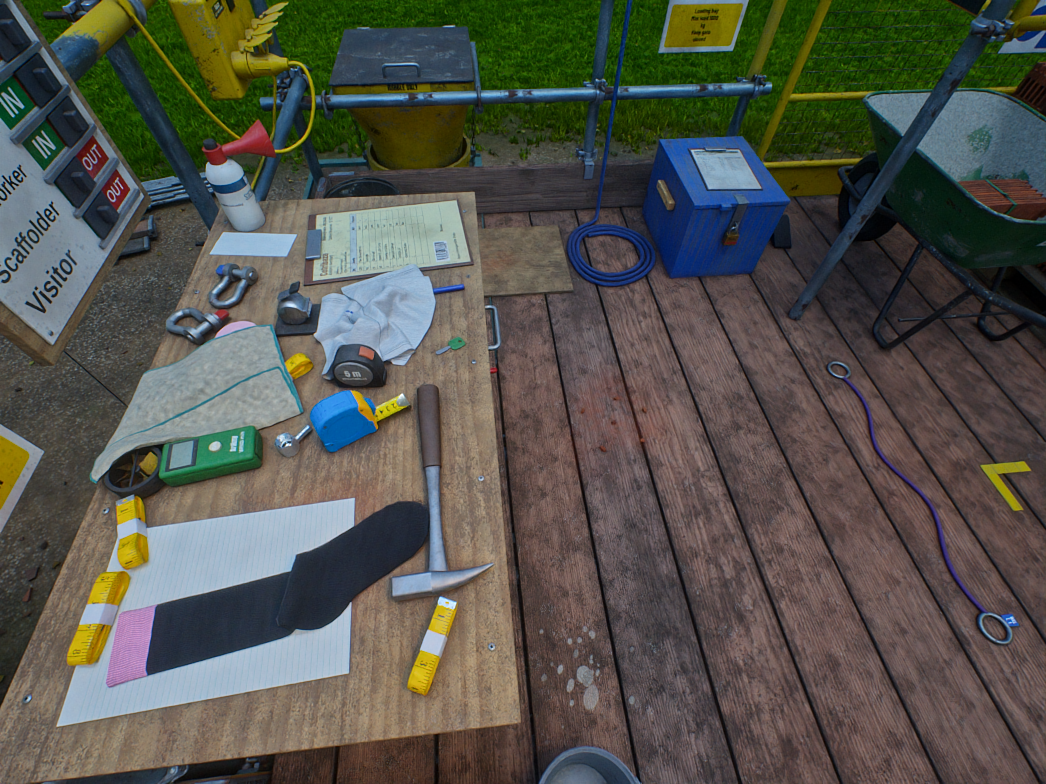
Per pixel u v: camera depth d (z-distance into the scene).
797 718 1.186
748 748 1.149
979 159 1.904
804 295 1.893
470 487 0.666
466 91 1.940
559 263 2.159
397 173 2.181
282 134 1.624
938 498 1.533
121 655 0.532
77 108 0.727
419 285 0.883
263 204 1.048
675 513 1.492
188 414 0.713
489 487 0.667
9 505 0.602
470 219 1.027
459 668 0.538
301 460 0.687
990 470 1.592
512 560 1.400
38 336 0.644
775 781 1.114
